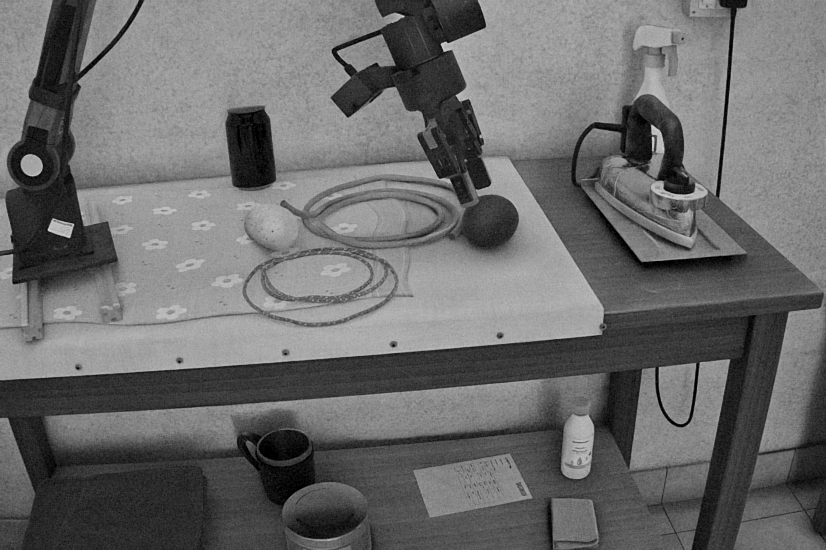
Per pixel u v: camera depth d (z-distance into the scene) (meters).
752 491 1.696
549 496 1.351
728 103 1.254
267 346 0.822
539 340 0.895
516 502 1.342
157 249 1.006
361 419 1.512
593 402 1.551
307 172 1.248
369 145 1.279
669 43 1.126
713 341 0.922
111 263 0.973
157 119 1.223
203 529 1.228
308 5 1.171
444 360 0.894
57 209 0.902
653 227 0.980
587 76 1.263
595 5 1.213
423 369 0.896
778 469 1.684
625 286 0.901
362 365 0.886
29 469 1.401
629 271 0.934
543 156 1.317
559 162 1.285
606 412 1.566
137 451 1.497
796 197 1.398
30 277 0.887
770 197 1.393
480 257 0.954
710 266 0.938
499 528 1.288
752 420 0.968
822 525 1.541
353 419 1.510
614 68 1.261
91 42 1.156
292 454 1.396
